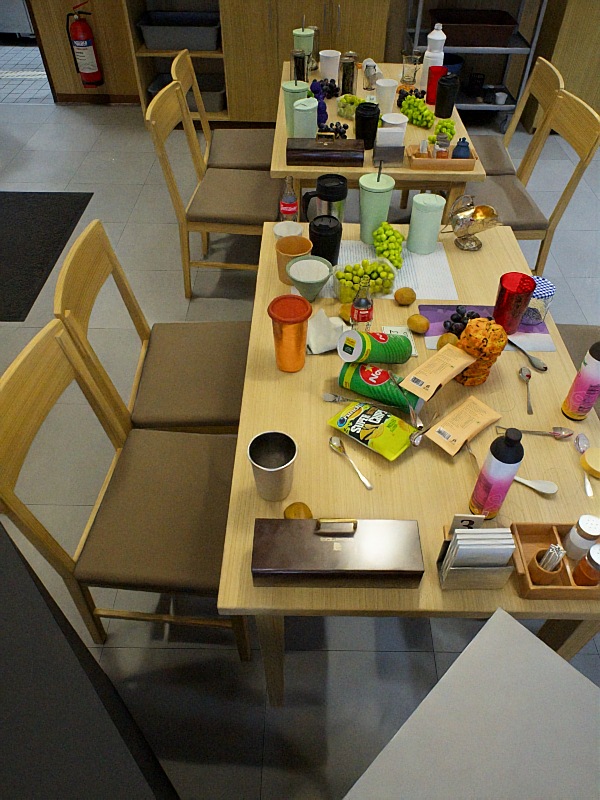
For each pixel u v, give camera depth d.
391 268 1.517
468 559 0.876
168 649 1.560
